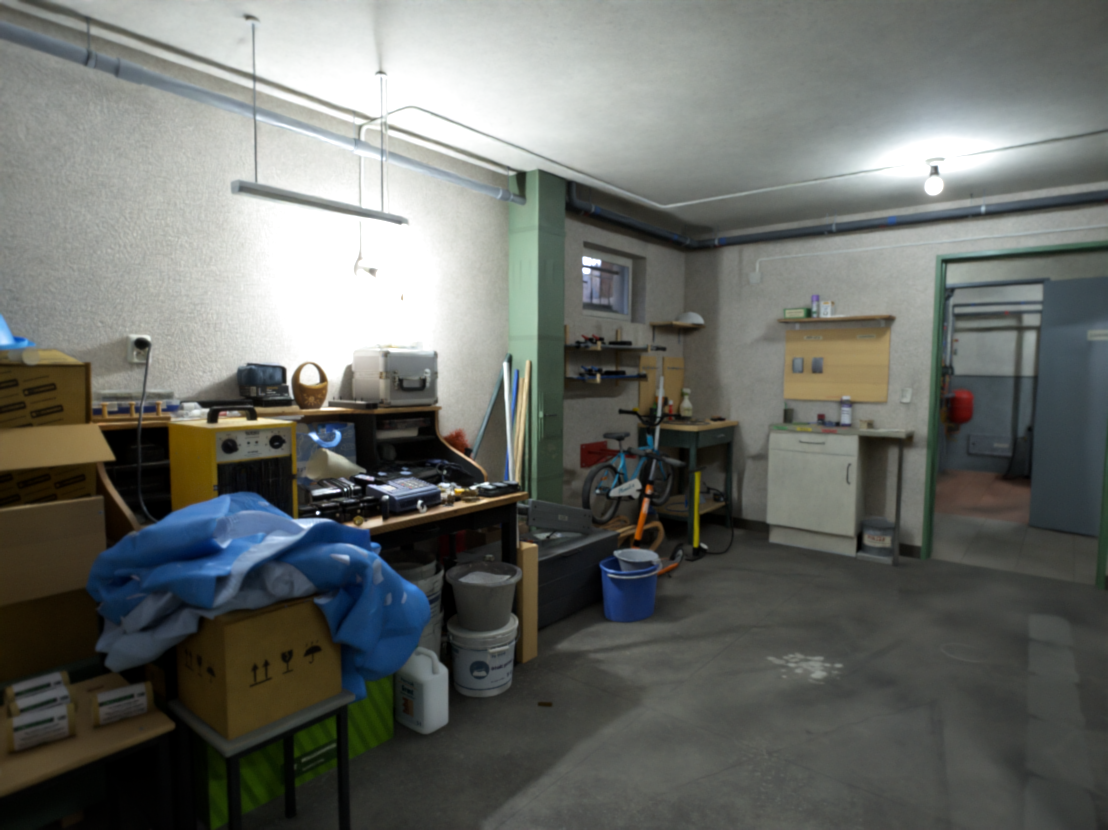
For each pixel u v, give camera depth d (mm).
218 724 1424
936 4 1888
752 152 3214
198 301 2394
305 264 2717
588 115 2760
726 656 2843
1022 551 4519
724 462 5172
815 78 2385
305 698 1535
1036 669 2723
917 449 4298
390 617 1639
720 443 4938
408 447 3105
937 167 3268
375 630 1579
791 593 3649
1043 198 3624
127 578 1414
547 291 3617
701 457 5297
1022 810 1844
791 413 4730
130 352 2215
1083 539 4848
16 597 1514
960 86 2435
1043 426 5126
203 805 1763
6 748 1339
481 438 3528
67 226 2069
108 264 2163
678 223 4807
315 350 2774
